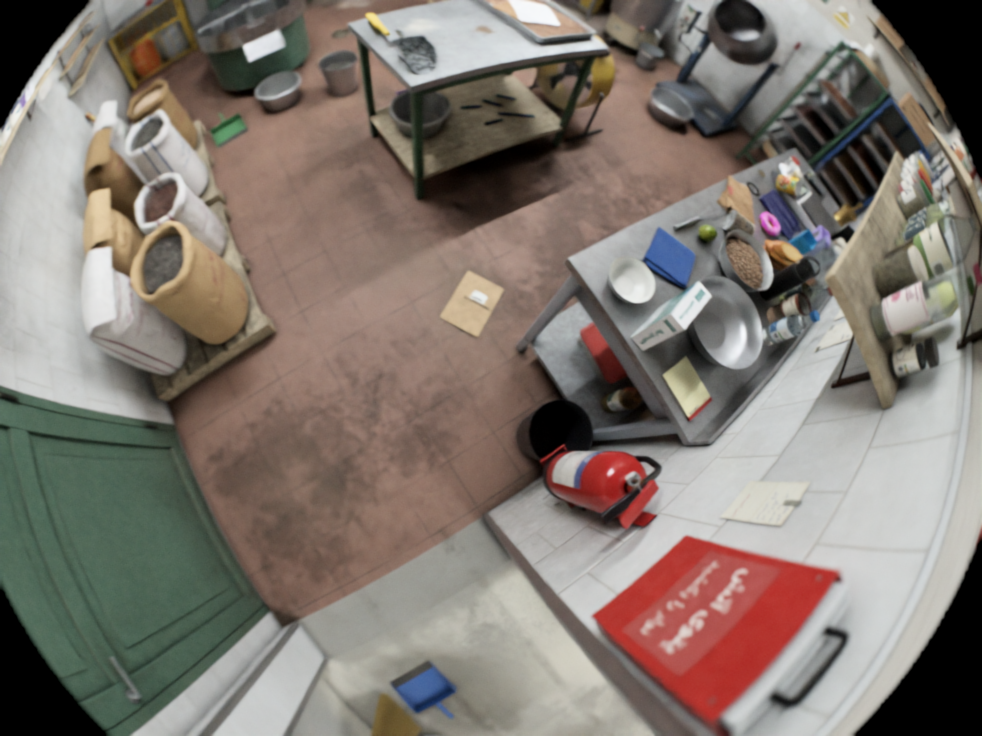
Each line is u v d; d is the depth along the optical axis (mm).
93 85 1187
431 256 1872
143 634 615
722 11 1656
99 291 896
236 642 997
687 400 916
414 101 1280
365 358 1705
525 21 1343
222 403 1560
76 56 665
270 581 1393
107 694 281
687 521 598
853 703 80
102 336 924
